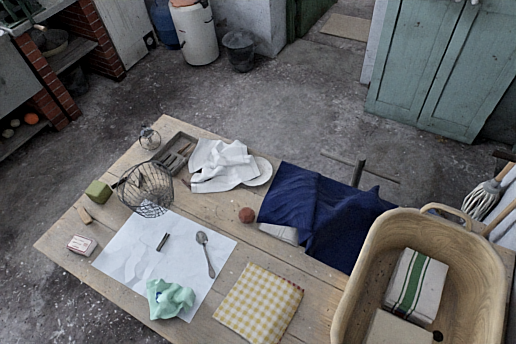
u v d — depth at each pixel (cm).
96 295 193.9
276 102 283.2
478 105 216.2
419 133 252.1
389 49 218.8
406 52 214.5
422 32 200.6
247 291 106.4
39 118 272.6
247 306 103.6
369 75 280.6
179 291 107.6
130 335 179.6
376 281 105.2
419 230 101.7
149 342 176.8
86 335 181.1
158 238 120.6
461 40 192.2
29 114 261.7
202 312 104.2
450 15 185.7
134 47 318.4
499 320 78.6
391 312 99.4
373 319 93.4
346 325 95.9
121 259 116.6
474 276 95.3
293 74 304.3
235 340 98.7
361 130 257.7
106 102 298.3
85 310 189.1
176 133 146.5
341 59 313.5
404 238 106.5
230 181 132.9
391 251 110.6
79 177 248.2
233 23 312.4
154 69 323.3
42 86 254.0
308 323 100.2
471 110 221.1
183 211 127.0
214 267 112.7
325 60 314.1
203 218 124.5
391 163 237.0
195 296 106.3
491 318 81.3
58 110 272.0
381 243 106.2
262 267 111.5
